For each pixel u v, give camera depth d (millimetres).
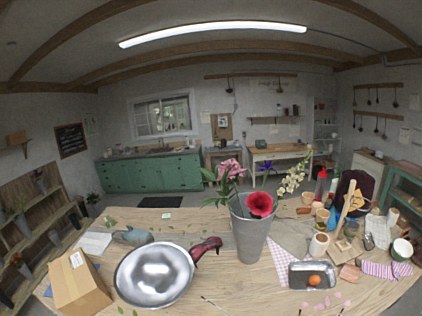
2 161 920
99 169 3106
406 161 1173
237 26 1424
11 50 472
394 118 1410
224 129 3331
